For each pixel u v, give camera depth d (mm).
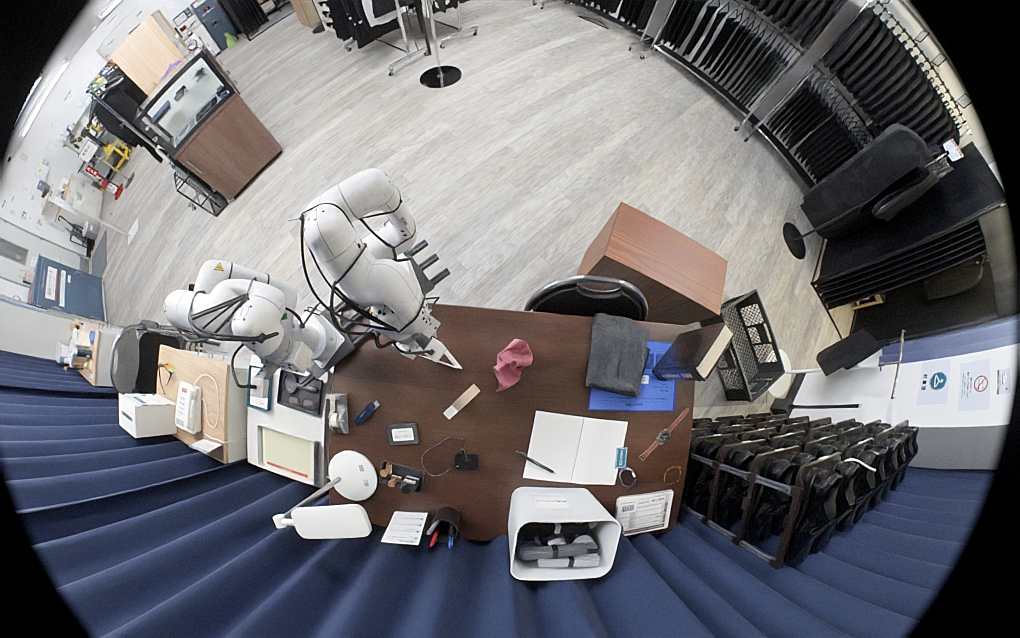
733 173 1937
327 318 901
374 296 487
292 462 914
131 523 244
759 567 467
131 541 211
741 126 2079
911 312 949
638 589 501
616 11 2151
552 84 2032
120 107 590
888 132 605
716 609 352
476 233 1760
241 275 532
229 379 897
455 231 1760
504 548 729
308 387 963
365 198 472
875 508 396
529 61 2094
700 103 2096
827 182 1327
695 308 1167
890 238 911
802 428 986
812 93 1089
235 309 399
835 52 635
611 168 1875
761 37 1223
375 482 820
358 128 1918
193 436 820
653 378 910
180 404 803
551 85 2029
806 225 1895
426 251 1735
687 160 1928
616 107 2004
